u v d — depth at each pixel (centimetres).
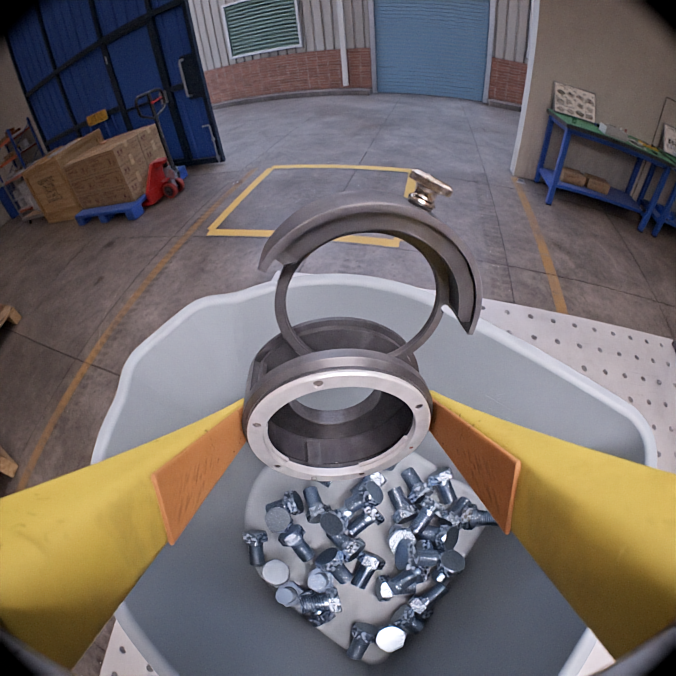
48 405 143.2
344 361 9.2
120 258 231.4
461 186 258.4
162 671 8.8
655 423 38.0
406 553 27.6
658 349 46.9
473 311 9.3
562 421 20.3
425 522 32.1
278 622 23.3
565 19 137.2
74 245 267.5
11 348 178.1
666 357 45.5
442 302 10.0
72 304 200.9
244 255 210.4
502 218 222.8
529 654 10.6
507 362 21.0
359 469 12.7
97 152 234.7
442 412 10.3
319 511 34.0
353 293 25.4
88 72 240.8
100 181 256.7
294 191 266.6
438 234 7.7
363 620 28.2
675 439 35.2
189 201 281.4
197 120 299.1
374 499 32.8
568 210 233.9
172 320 23.6
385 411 13.7
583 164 237.2
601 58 149.6
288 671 15.5
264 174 300.6
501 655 12.4
